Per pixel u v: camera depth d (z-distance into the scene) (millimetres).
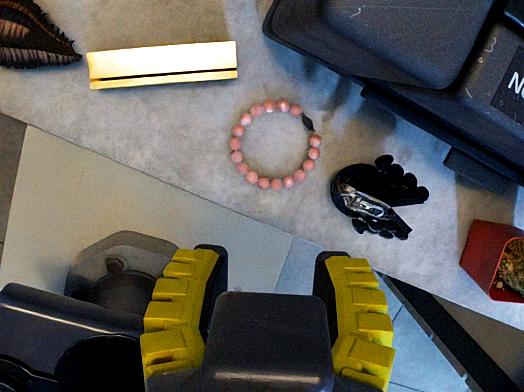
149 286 522
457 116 246
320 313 94
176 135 361
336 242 403
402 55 193
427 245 415
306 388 78
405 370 1387
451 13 189
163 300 160
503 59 197
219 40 345
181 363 127
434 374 1408
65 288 535
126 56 316
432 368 1400
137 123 355
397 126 380
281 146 374
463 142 334
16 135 1060
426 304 806
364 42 192
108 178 551
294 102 365
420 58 194
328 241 402
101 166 546
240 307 95
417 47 192
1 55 301
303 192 387
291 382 78
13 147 1067
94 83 319
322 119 371
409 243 412
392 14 187
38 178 540
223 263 184
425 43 192
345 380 121
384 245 409
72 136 352
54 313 397
